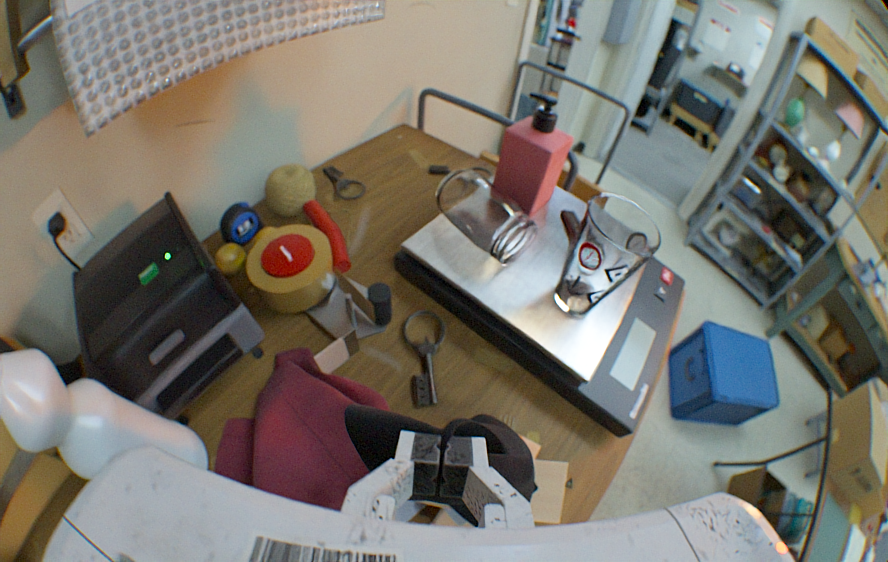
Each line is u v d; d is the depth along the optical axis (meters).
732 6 1.738
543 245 0.461
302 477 0.294
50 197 0.215
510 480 0.132
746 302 1.672
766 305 1.565
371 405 0.353
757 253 1.712
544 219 0.494
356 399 0.361
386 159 0.658
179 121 0.354
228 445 0.321
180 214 0.318
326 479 0.307
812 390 1.236
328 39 0.464
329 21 0.437
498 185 0.488
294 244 0.425
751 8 1.533
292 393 0.344
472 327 0.431
